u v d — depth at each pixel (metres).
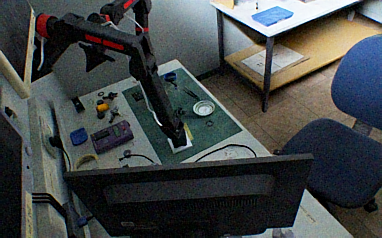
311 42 2.589
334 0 1.918
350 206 1.159
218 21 2.293
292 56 2.415
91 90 2.189
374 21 3.084
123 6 1.113
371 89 1.257
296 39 2.664
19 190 0.238
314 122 1.501
